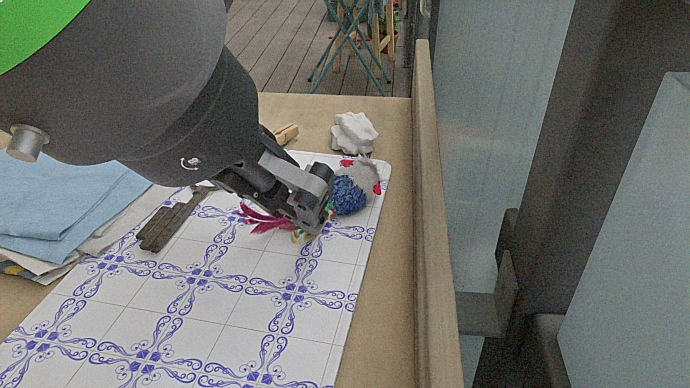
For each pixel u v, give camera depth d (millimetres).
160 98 168
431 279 236
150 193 400
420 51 495
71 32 138
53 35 134
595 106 177
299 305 308
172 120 177
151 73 161
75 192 387
